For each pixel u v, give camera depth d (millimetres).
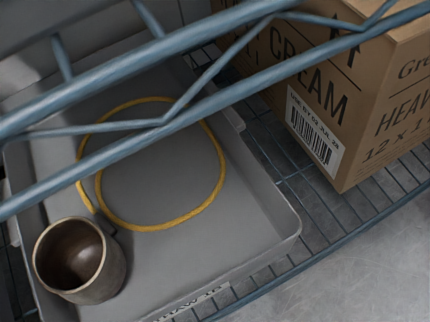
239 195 470
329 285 565
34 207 477
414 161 658
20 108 83
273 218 444
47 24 88
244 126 443
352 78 315
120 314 408
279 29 393
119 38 608
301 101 432
